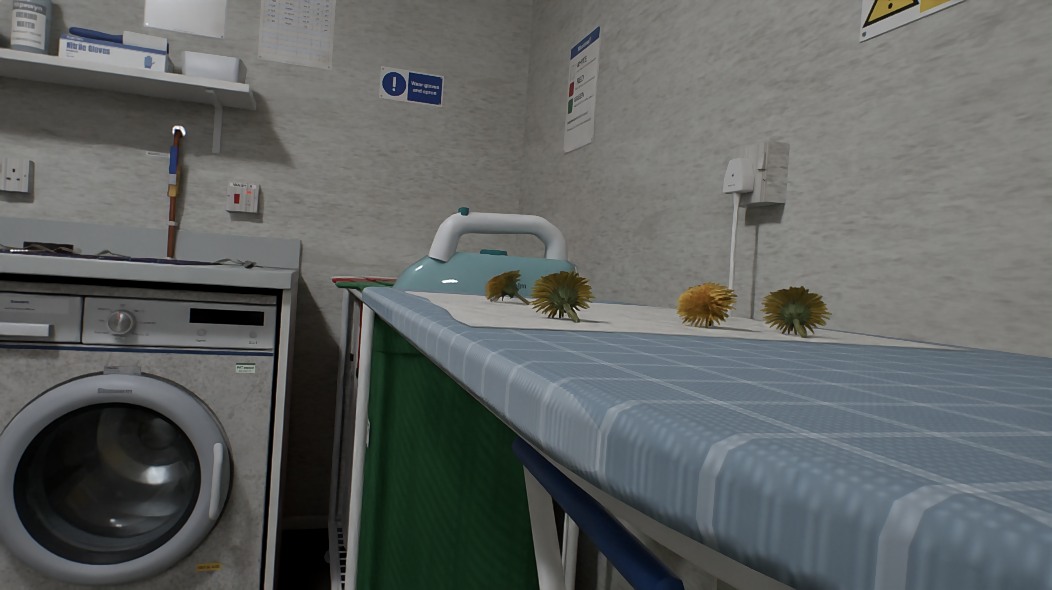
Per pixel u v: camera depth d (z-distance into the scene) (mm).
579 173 1715
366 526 1263
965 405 172
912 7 761
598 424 144
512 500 1312
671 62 1291
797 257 920
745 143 1049
